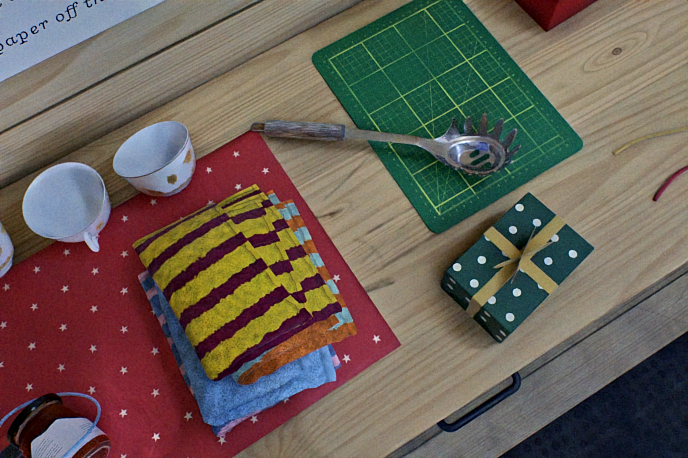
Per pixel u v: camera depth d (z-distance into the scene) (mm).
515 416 1470
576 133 734
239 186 738
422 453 1452
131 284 701
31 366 672
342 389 644
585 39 785
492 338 654
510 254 624
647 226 689
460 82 769
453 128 714
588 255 681
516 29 797
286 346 614
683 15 789
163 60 727
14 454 473
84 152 768
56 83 669
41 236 730
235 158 752
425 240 699
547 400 1478
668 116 738
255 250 643
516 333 655
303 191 731
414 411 632
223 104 782
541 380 1496
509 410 1475
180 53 732
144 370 664
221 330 606
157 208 734
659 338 1516
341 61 792
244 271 632
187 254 645
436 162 731
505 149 709
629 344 1515
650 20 789
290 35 813
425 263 689
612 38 783
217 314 614
